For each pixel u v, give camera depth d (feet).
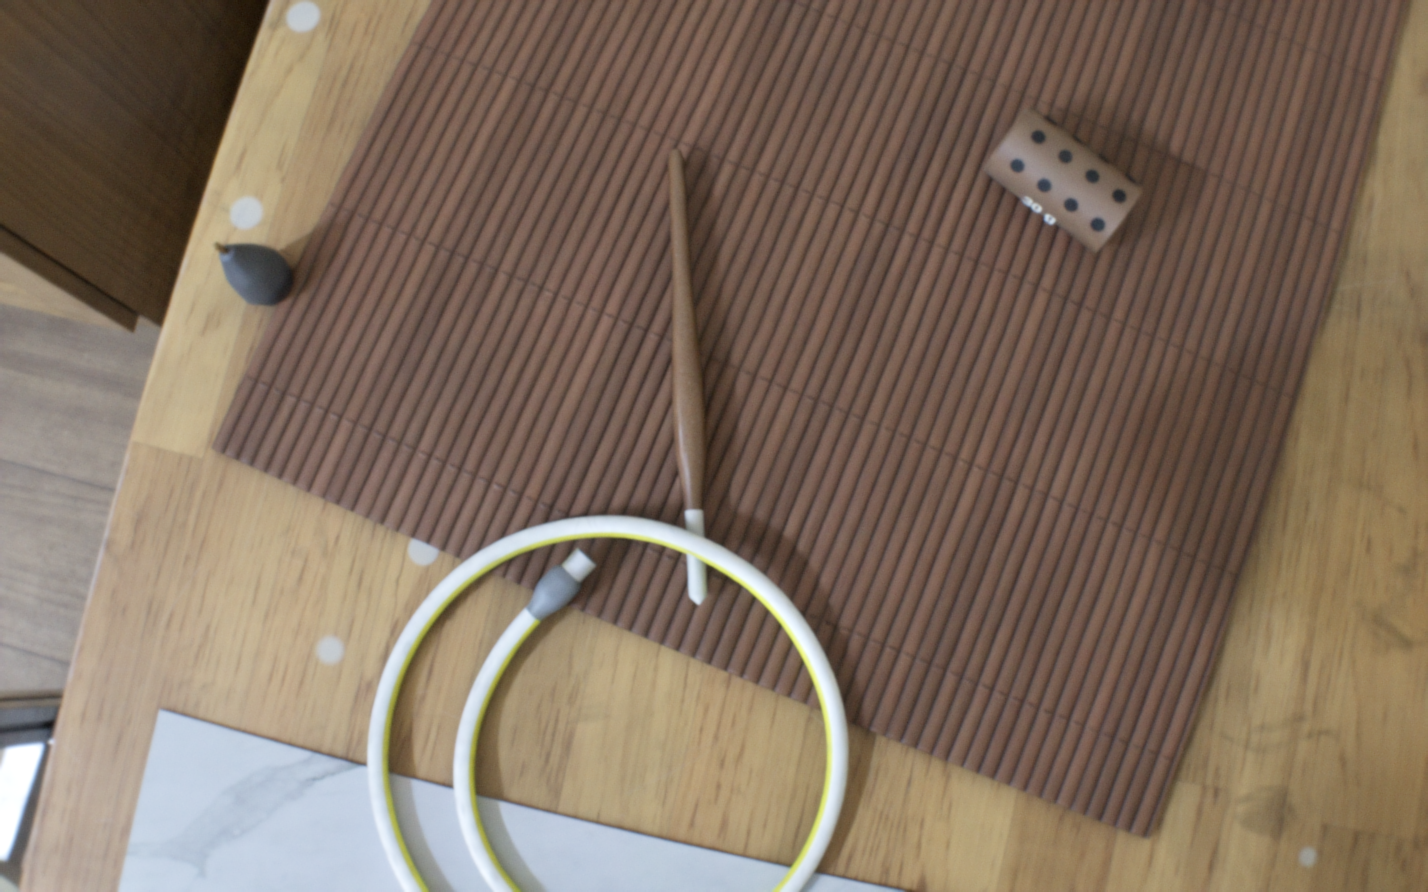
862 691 1.418
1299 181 1.531
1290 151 1.537
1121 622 1.436
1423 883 1.402
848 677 1.421
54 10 2.956
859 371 1.479
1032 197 1.452
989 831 1.408
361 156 1.512
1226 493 1.463
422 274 1.489
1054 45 1.553
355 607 1.437
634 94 1.531
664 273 1.494
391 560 1.446
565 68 1.535
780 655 1.423
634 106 1.528
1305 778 1.422
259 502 1.454
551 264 1.493
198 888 1.374
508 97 1.527
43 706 3.412
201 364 1.480
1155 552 1.450
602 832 1.395
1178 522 1.456
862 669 1.422
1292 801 1.417
